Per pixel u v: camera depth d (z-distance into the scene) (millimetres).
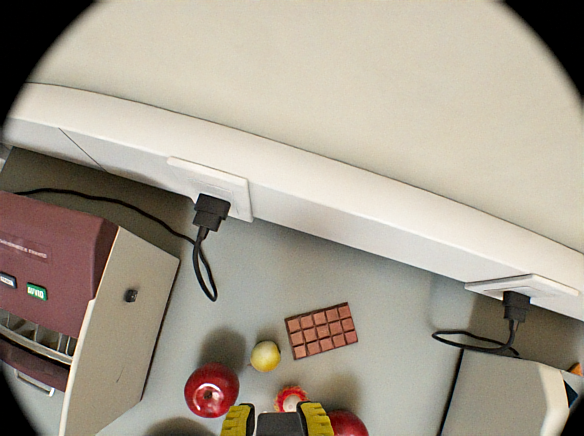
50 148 318
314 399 442
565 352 510
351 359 461
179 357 432
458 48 135
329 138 247
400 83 170
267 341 426
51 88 257
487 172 224
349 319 464
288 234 492
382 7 127
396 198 274
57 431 380
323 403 442
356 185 272
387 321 481
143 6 154
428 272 508
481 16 113
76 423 232
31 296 238
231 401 363
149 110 264
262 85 206
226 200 304
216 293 430
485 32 120
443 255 305
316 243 495
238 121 259
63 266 227
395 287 495
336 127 230
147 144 256
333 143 252
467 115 176
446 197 283
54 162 469
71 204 458
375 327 477
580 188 197
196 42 179
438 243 276
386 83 173
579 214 229
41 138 291
